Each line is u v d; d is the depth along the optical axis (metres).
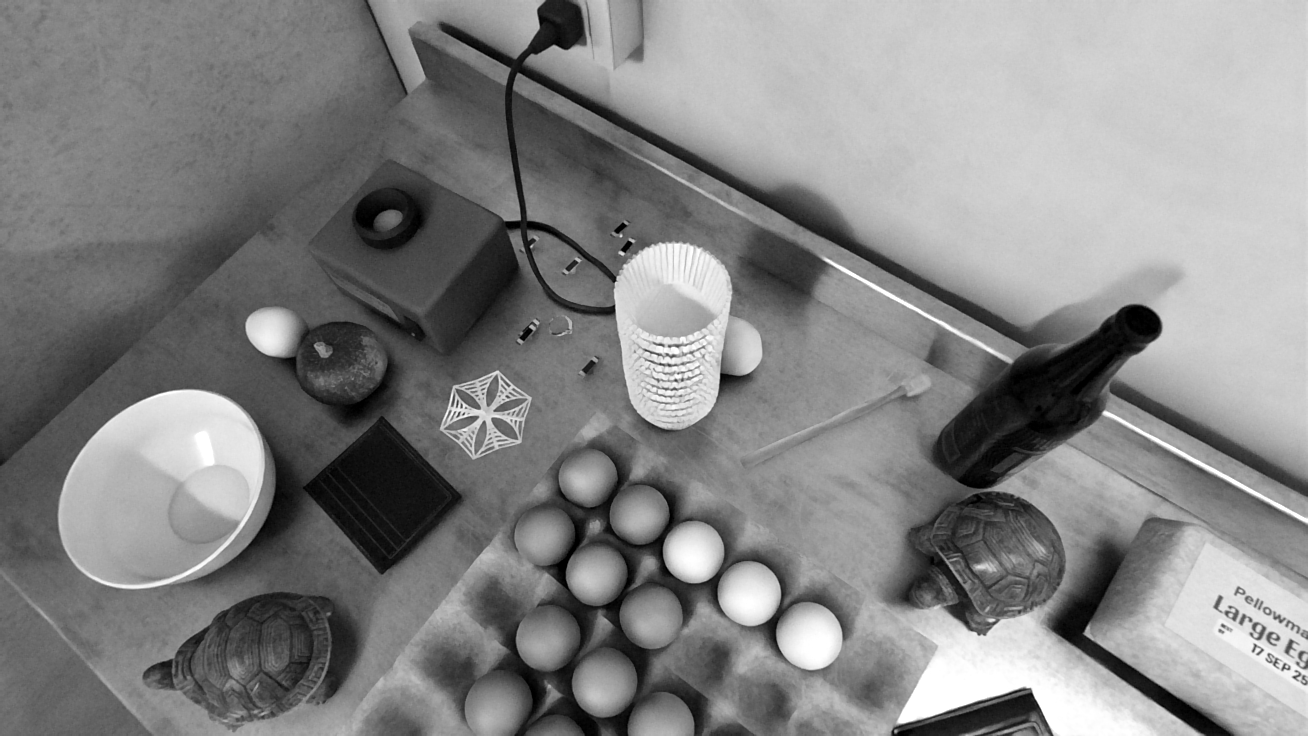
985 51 0.410
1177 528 0.480
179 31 0.656
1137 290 0.472
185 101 0.694
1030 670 0.508
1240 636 0.447
